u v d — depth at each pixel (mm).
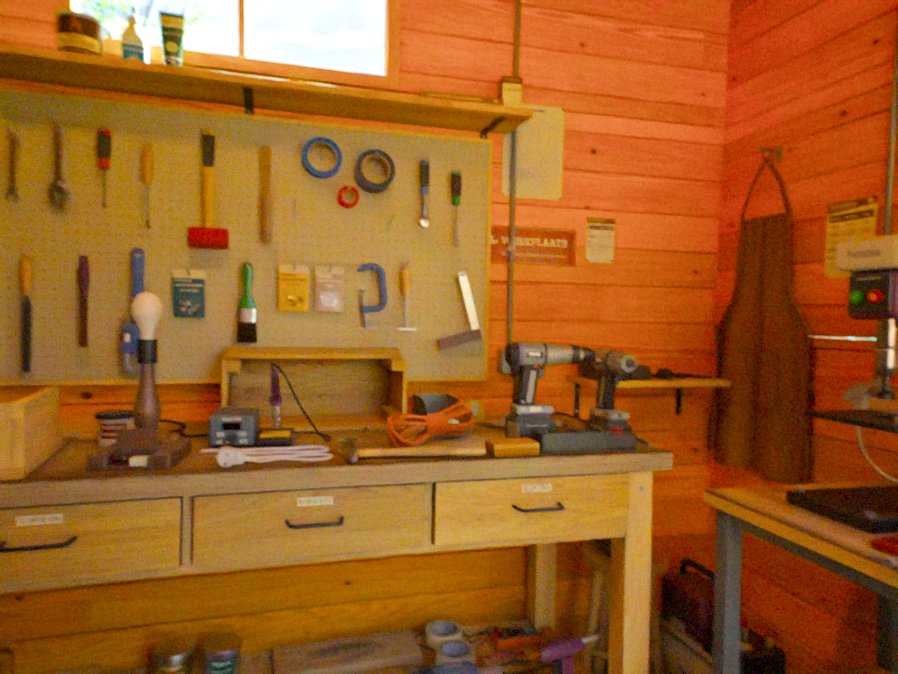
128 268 1715
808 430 1869
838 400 1775
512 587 2082
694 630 1938
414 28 1918
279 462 1314
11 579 1156
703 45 2183
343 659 1754
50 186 1619
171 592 1803
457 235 1902
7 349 1650
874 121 1687
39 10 1660
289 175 1815
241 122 1775
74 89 1687
